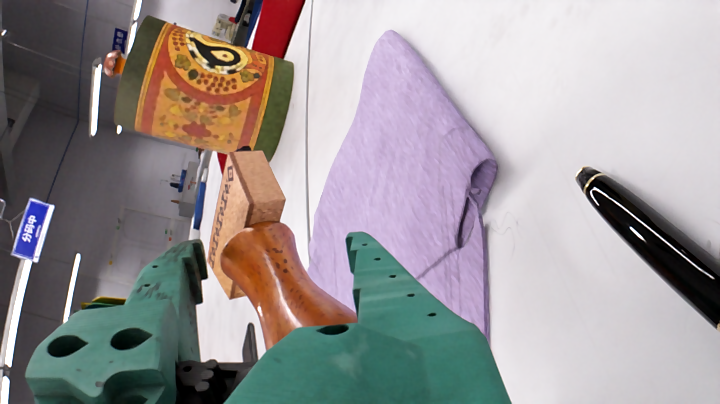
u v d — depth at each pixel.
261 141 0.467
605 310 0.112
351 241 0.106
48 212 1.169
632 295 0.108
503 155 0.167
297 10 0.612
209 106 0.425
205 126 0.424
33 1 4.262
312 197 0.324
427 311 0.073
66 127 5.085
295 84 0.494
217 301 0.619
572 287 0.122
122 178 5.327
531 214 0.146
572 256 0.127
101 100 5.486
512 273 0.142
